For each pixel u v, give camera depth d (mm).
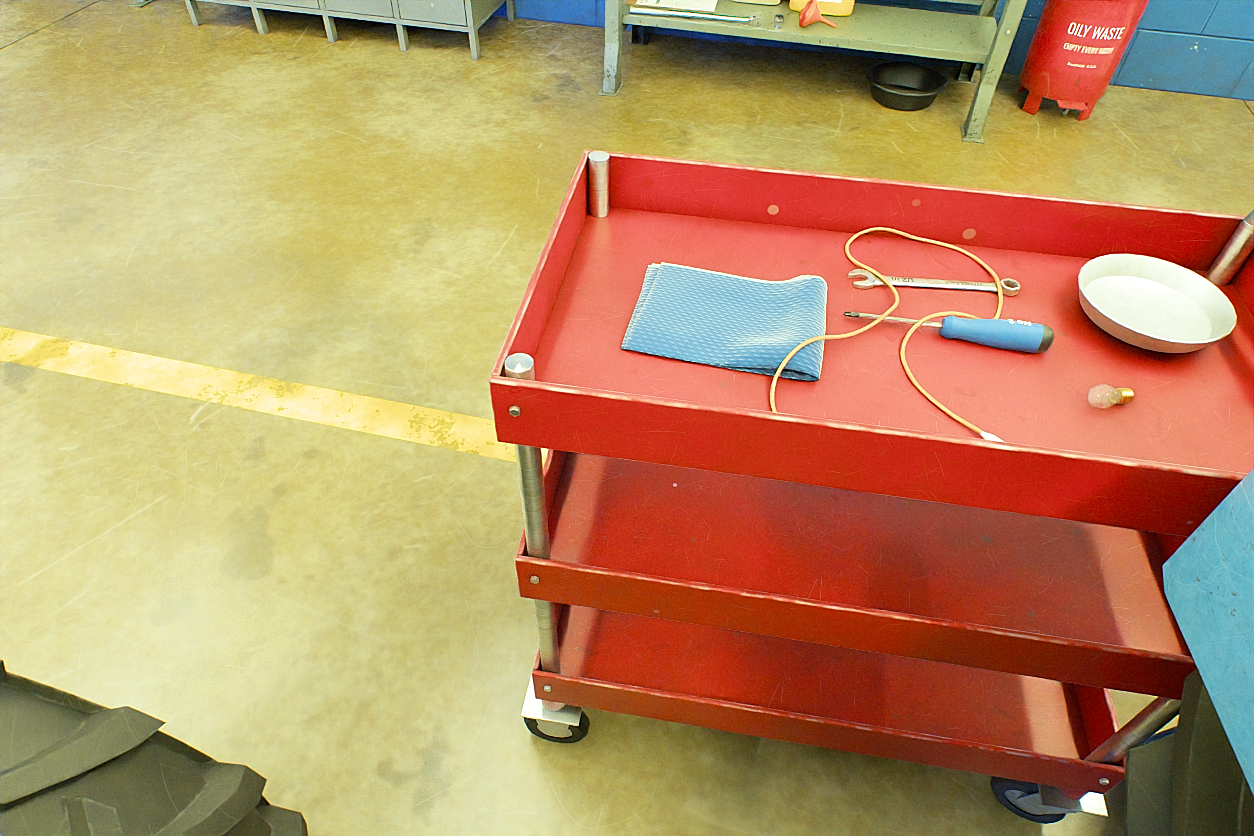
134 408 1687
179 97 2721
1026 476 627
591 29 3241
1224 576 530
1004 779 1121
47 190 2284
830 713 1078
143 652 1301
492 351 1842
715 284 850
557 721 1109
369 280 2021
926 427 718
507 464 1602
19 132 2521
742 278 859
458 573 1421
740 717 1026
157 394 1718
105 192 2284
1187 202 2388
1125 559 941
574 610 1178
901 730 993
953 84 2947
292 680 1274
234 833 704
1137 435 717
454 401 1724
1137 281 861
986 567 929
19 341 1826
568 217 849
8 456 1586
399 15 2943
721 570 917
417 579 1410
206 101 2704
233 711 1236
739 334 796
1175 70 2893
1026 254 917
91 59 2921
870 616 807
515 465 1601
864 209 915
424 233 2176
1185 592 567
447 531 1484
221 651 1306
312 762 1185
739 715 1022
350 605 1371
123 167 2385
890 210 911
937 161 2530
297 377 1765
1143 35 2838
